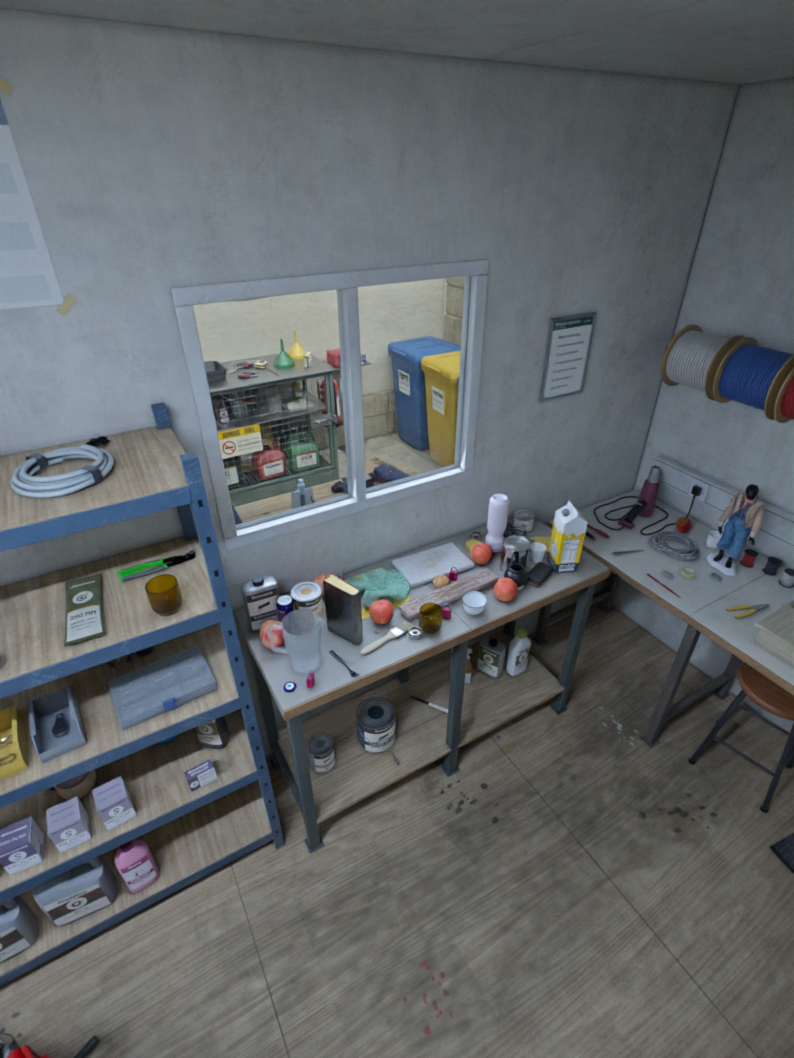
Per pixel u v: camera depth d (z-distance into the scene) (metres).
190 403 1.532
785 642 1.811
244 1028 1.652
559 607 3.062
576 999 1.704
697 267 2.266
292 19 1.085
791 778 2.314
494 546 2.164
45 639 1.332
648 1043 1.619
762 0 0.984
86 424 1.424
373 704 2.250
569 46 1.331
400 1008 1.687
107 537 1.594
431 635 1.836
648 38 1.259
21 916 1.668
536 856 2.057
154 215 1.285
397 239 1.604
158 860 1.938
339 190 1.461
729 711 2.185
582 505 2.708
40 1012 1.689
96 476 1.215
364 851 2.077
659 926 1.865
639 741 2.468
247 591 1.762
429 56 1.417
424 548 2.254
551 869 2.019
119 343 1.374
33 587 1.498
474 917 1.890
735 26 1.163
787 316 2.033
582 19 1.094
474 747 2.450
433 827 2.152
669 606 2.106
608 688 2.722
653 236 2.101
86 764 1.447
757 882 1.979
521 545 2.067
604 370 2.323
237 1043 1.624
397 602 1.971
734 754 2.410
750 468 2.307
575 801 2.236
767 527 2.269
